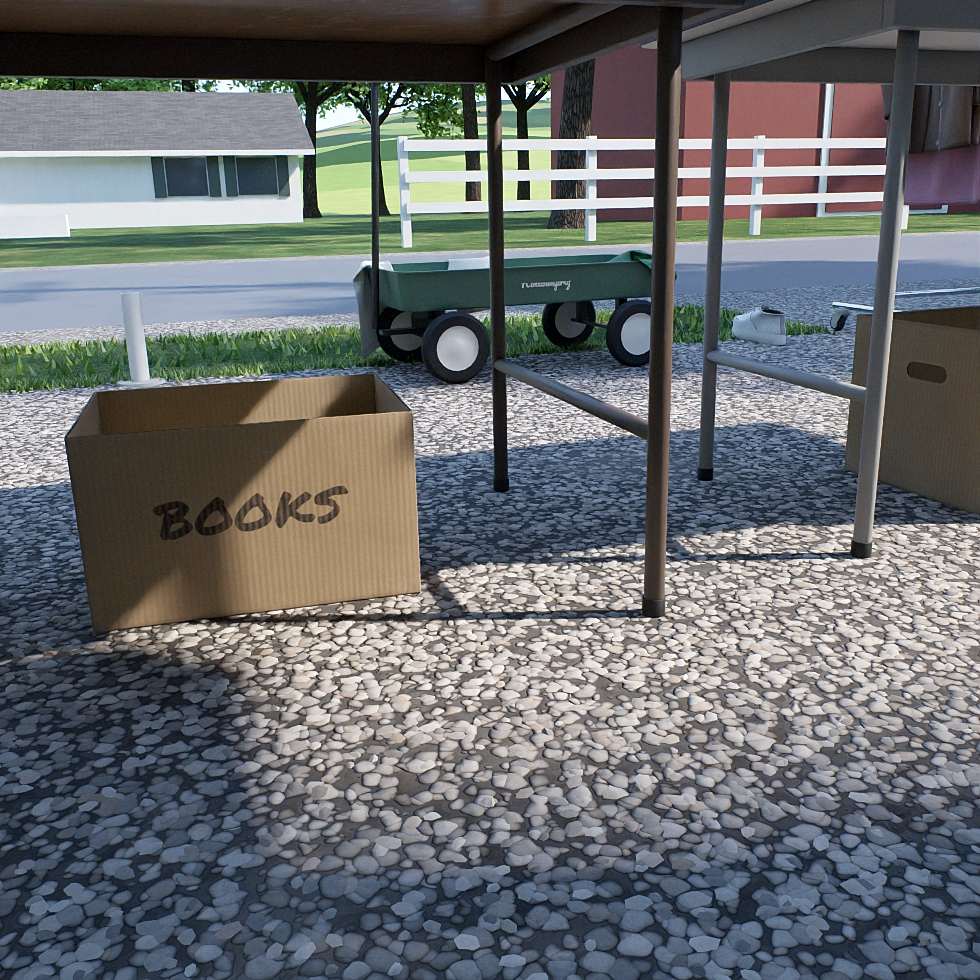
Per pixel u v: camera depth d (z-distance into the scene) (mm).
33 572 1358
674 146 1014
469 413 2321
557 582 1276
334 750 895
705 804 803
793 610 1175
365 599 1238
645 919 676
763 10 1288
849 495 1619
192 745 909
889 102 3348
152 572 1154
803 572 1292
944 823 771
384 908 693
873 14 1130
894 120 1182
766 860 733
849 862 729
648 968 633
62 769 875
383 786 838
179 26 1303
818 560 1334
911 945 647
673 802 805
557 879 718
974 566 1299
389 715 955
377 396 1439
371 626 1152
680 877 717
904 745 882
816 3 1222
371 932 670
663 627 1136
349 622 1164
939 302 4412
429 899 700
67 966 646
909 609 1170
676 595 1227
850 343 3274
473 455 1930
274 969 639
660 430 1099
